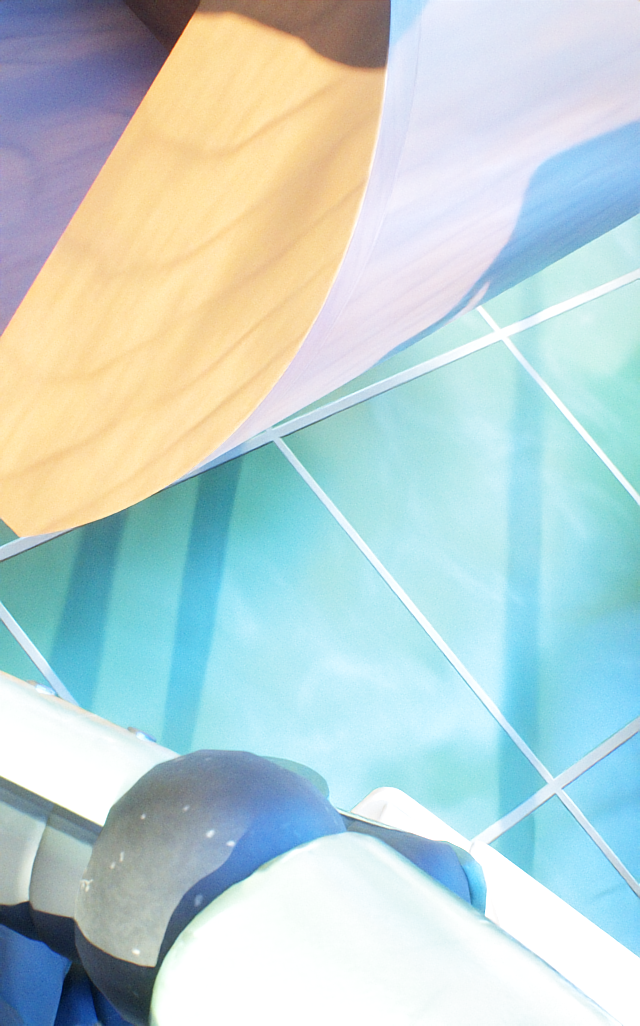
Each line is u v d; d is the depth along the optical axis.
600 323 0.633
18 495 0.392
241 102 0.343
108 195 0.361
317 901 0.145
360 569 0.517
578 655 0.543
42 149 0.531
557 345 0.615
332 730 0.483
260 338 0.356
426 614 0.521
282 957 0.142
